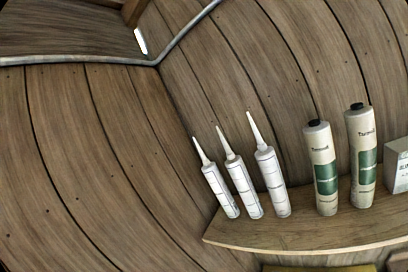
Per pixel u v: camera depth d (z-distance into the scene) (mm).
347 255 263
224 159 440
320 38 179
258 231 260
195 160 462
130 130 297
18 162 84
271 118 315
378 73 127
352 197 158
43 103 135
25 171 91
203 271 287
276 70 265
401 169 83
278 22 213
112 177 224
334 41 164
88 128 210
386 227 73
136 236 210
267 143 343
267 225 263
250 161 391
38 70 124
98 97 243
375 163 112
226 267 364
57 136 152
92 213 164
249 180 294
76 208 144
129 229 206
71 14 198
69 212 133
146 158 310
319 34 177
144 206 257
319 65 206
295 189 322
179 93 439
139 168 285
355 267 229
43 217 93
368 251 201
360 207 138
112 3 323
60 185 135
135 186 259
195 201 389
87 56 212
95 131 222
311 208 229
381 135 157
